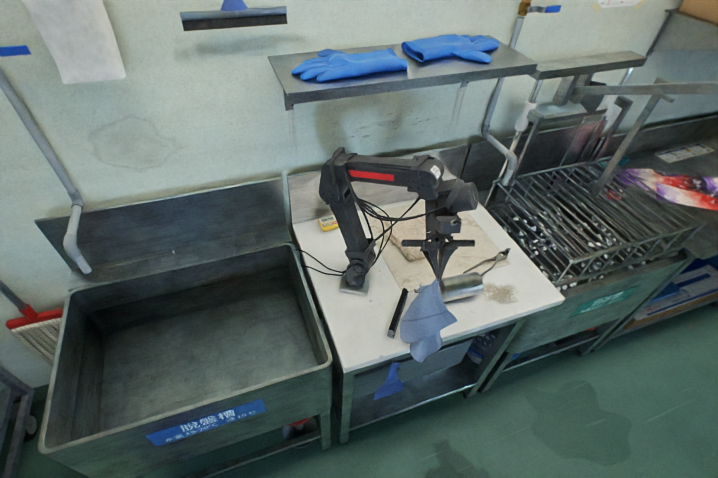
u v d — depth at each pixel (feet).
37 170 3.400
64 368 3.385
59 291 4.419
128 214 3.786
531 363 6.406
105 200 3.816
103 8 2.647
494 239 4.535
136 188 3.835
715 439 5.646
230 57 3.275
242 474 5.146
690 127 6.020
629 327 6.257
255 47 3.285
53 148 3.316
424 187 2.683
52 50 2.584
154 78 3.194
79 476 5.071
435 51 3.362
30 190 3.503
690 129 6.060
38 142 3.139
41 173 3.430
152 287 4.145
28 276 4.139
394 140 4.493
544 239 5.070
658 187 5.266
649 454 5.475
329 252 4.307
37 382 5.415
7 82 2.805
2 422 4.726
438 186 2.772
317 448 5.398
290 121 3.880
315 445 5.424
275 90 3.605
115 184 3.733
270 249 4.338
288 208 4.687
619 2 4.182
